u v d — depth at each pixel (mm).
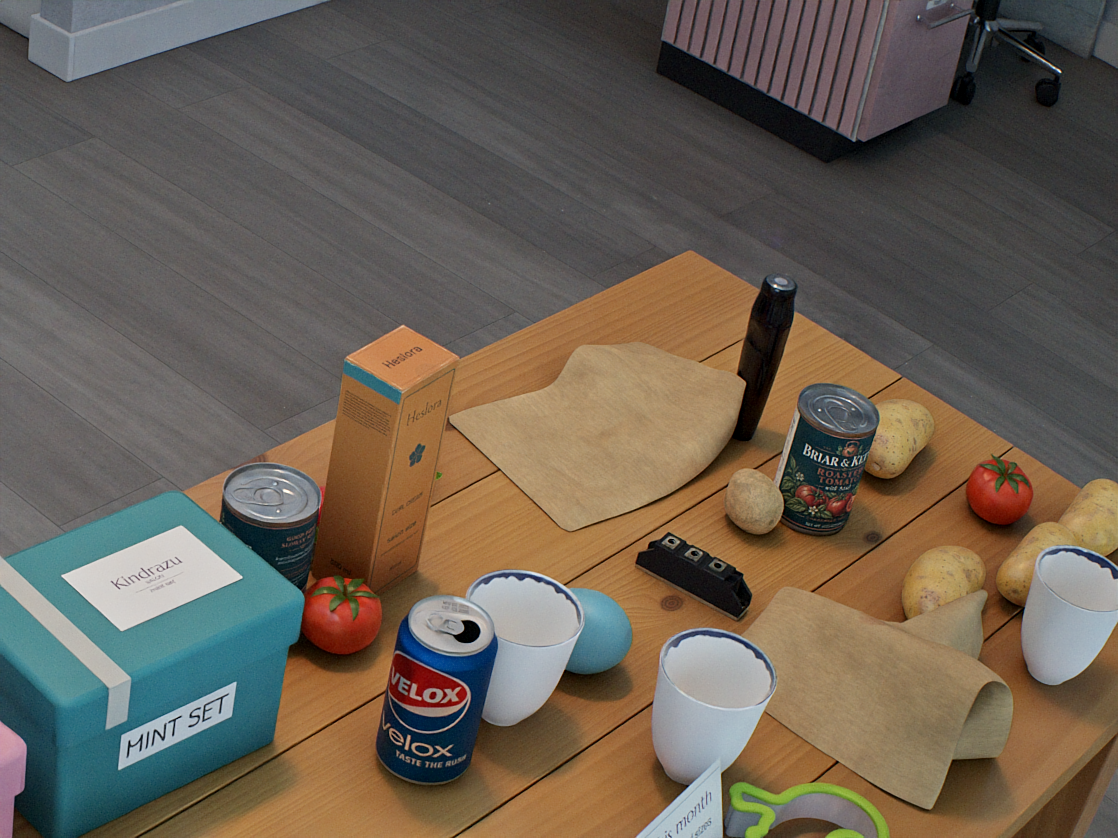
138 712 1356
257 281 3376
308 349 3242
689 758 1440
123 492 2948
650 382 1800
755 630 1568
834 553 1688
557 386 1824
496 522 1685
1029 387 3340
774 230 3645
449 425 1779
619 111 3935
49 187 3553
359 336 3279
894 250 3637
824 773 1498
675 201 3689
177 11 3928
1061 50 4433
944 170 3898
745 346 1744
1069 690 1579
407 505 1566
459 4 4236
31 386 3120
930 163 3913
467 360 1854
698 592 1626
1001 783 1496
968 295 3545
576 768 1482
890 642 1488
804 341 1925
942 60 3836
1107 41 4393
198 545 1432
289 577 1535
